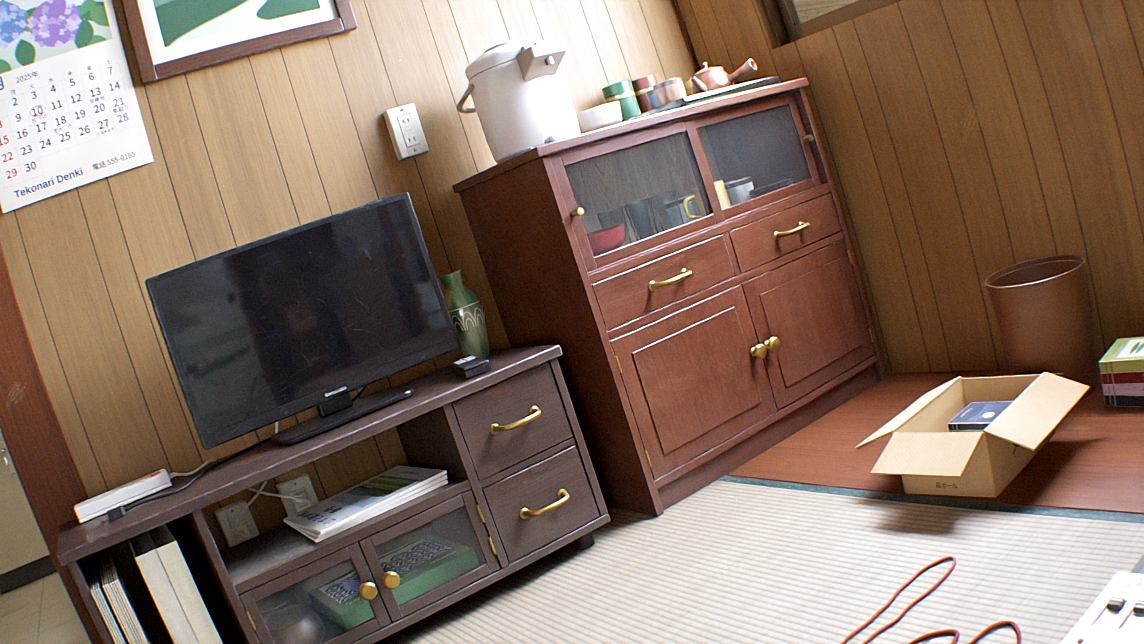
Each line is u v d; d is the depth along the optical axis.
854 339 2.228
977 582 1.183
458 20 2.168
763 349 2.031
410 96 2.100
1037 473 1.429
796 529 1.606
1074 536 1.179
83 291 1.720
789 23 2.273
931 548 1.338
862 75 2.069
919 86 1.942
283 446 1.670
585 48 2.347
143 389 1.778
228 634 1.747
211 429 1.614
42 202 1.678
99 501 1.552
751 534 1.656
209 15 1.848
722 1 2.356
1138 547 1.067
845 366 2.212
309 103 1.978
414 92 2.106
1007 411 1.435
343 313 1.752
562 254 1.867
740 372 2.033
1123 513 1.171
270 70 1.933
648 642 1.382
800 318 2.134
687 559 1.646
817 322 2.162
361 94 2.040
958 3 1.764
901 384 2.198
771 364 2.085
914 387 2.138
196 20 1.833
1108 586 0.929
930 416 1.629
